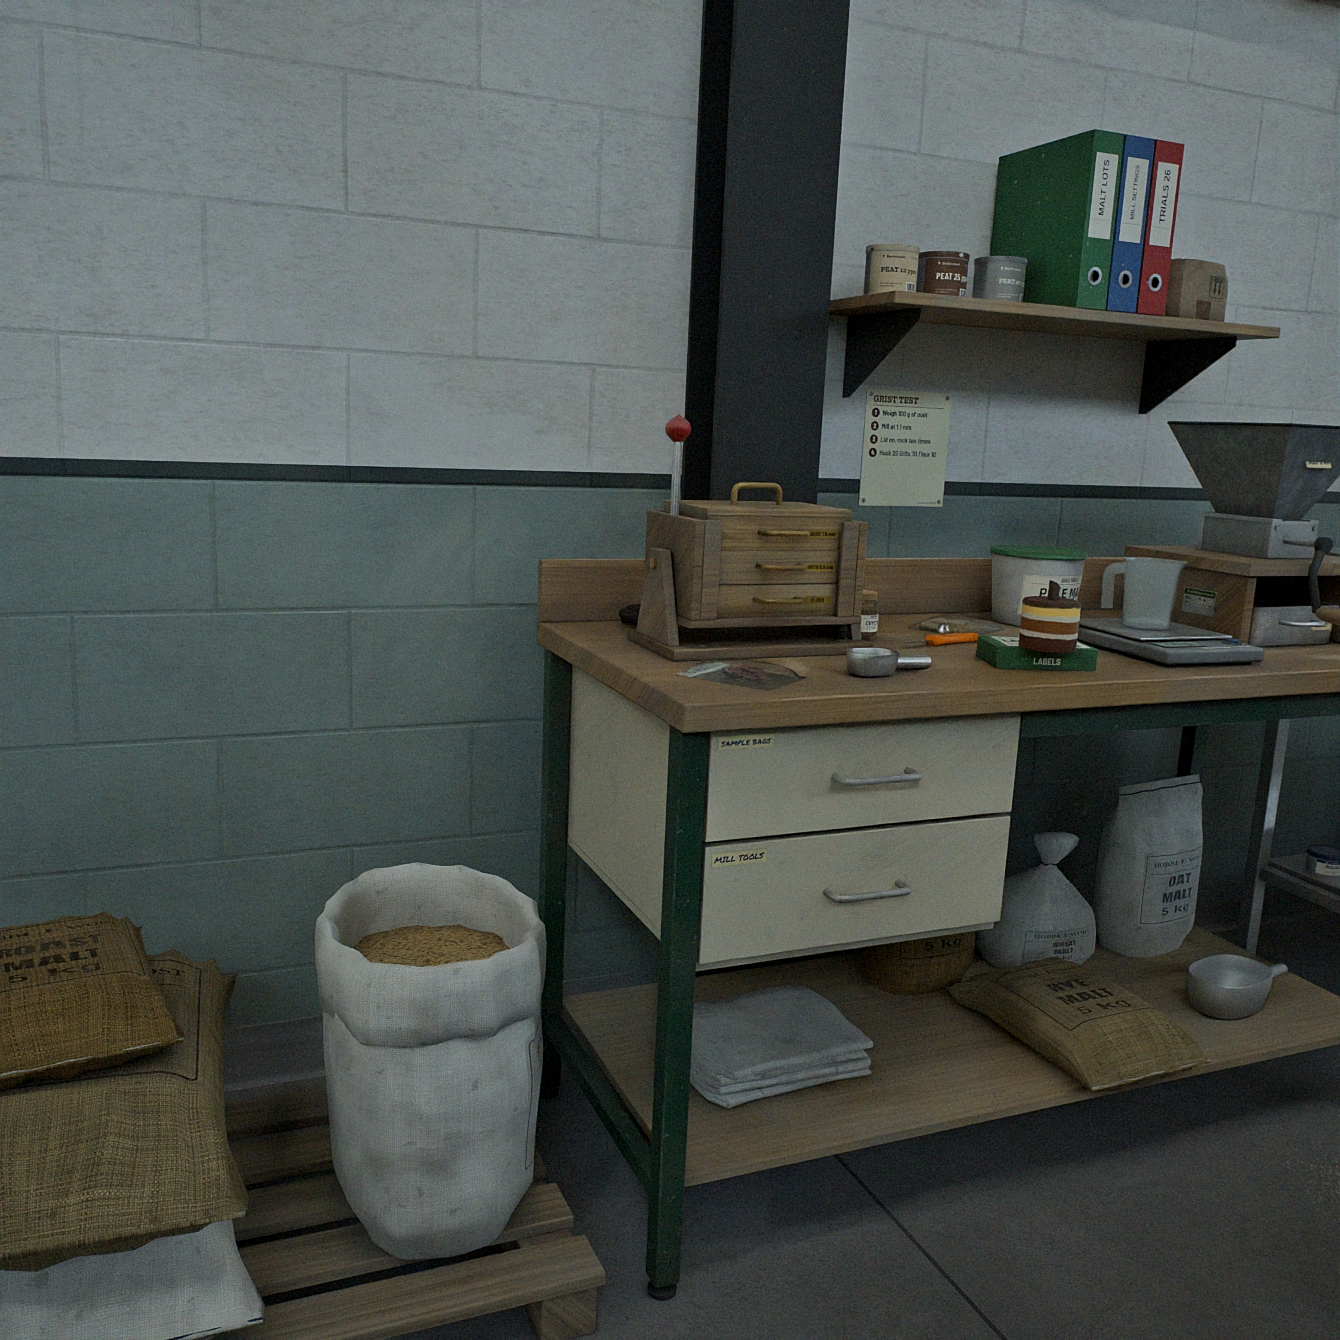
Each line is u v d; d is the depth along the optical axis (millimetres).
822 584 1921
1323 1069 2519
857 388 2437
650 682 1678
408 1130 1609
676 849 1632
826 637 1998
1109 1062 2014
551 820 2177
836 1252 1893
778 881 1706
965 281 2348
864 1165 2121
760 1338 1707
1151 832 2512
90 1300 1439
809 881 1727
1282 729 2770
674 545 1876
